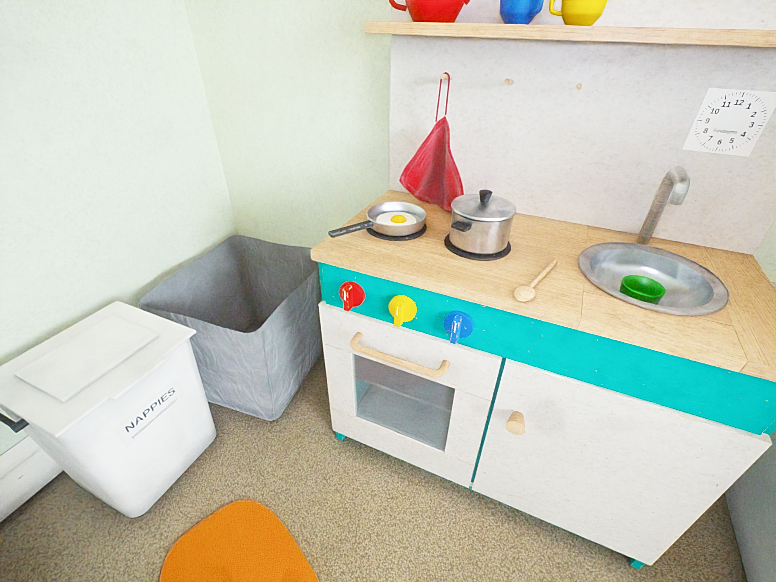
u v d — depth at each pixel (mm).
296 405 958
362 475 813
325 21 717
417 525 734
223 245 1028
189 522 731
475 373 576
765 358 408
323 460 839
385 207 678
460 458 701
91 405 576
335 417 807
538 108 611
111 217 789
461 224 547
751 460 463
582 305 480
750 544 685
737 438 456
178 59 834
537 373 528
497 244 562
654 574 676
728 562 693
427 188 732
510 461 648
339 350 683
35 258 687
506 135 651
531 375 534
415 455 757
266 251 1051
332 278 602
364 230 640
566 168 639
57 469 800
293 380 948
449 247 591
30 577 656
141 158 815
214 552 689
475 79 626
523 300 478
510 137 650
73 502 758
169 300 887
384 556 691
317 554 692
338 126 816
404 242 608
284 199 984
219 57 848
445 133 658
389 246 597
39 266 696
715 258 584
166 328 722
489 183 705
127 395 627
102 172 752
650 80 538
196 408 787
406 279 537
